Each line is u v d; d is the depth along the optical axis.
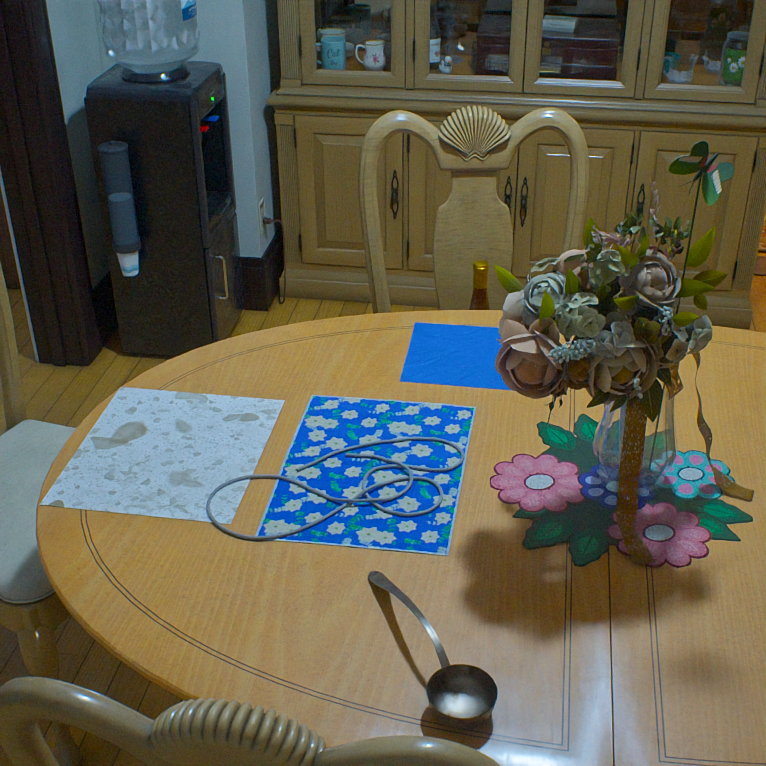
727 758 1.199
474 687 1.281
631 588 1.438
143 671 1.322
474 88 3.382
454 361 1.948
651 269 1.370
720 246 3.493
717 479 1.639
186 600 1.423
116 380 3.354
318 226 3.686
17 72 2.935
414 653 1.340
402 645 1.352
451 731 1.236
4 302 2.210
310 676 1.308
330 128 3.485
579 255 1.434
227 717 0.867
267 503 1.599
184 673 1.313
